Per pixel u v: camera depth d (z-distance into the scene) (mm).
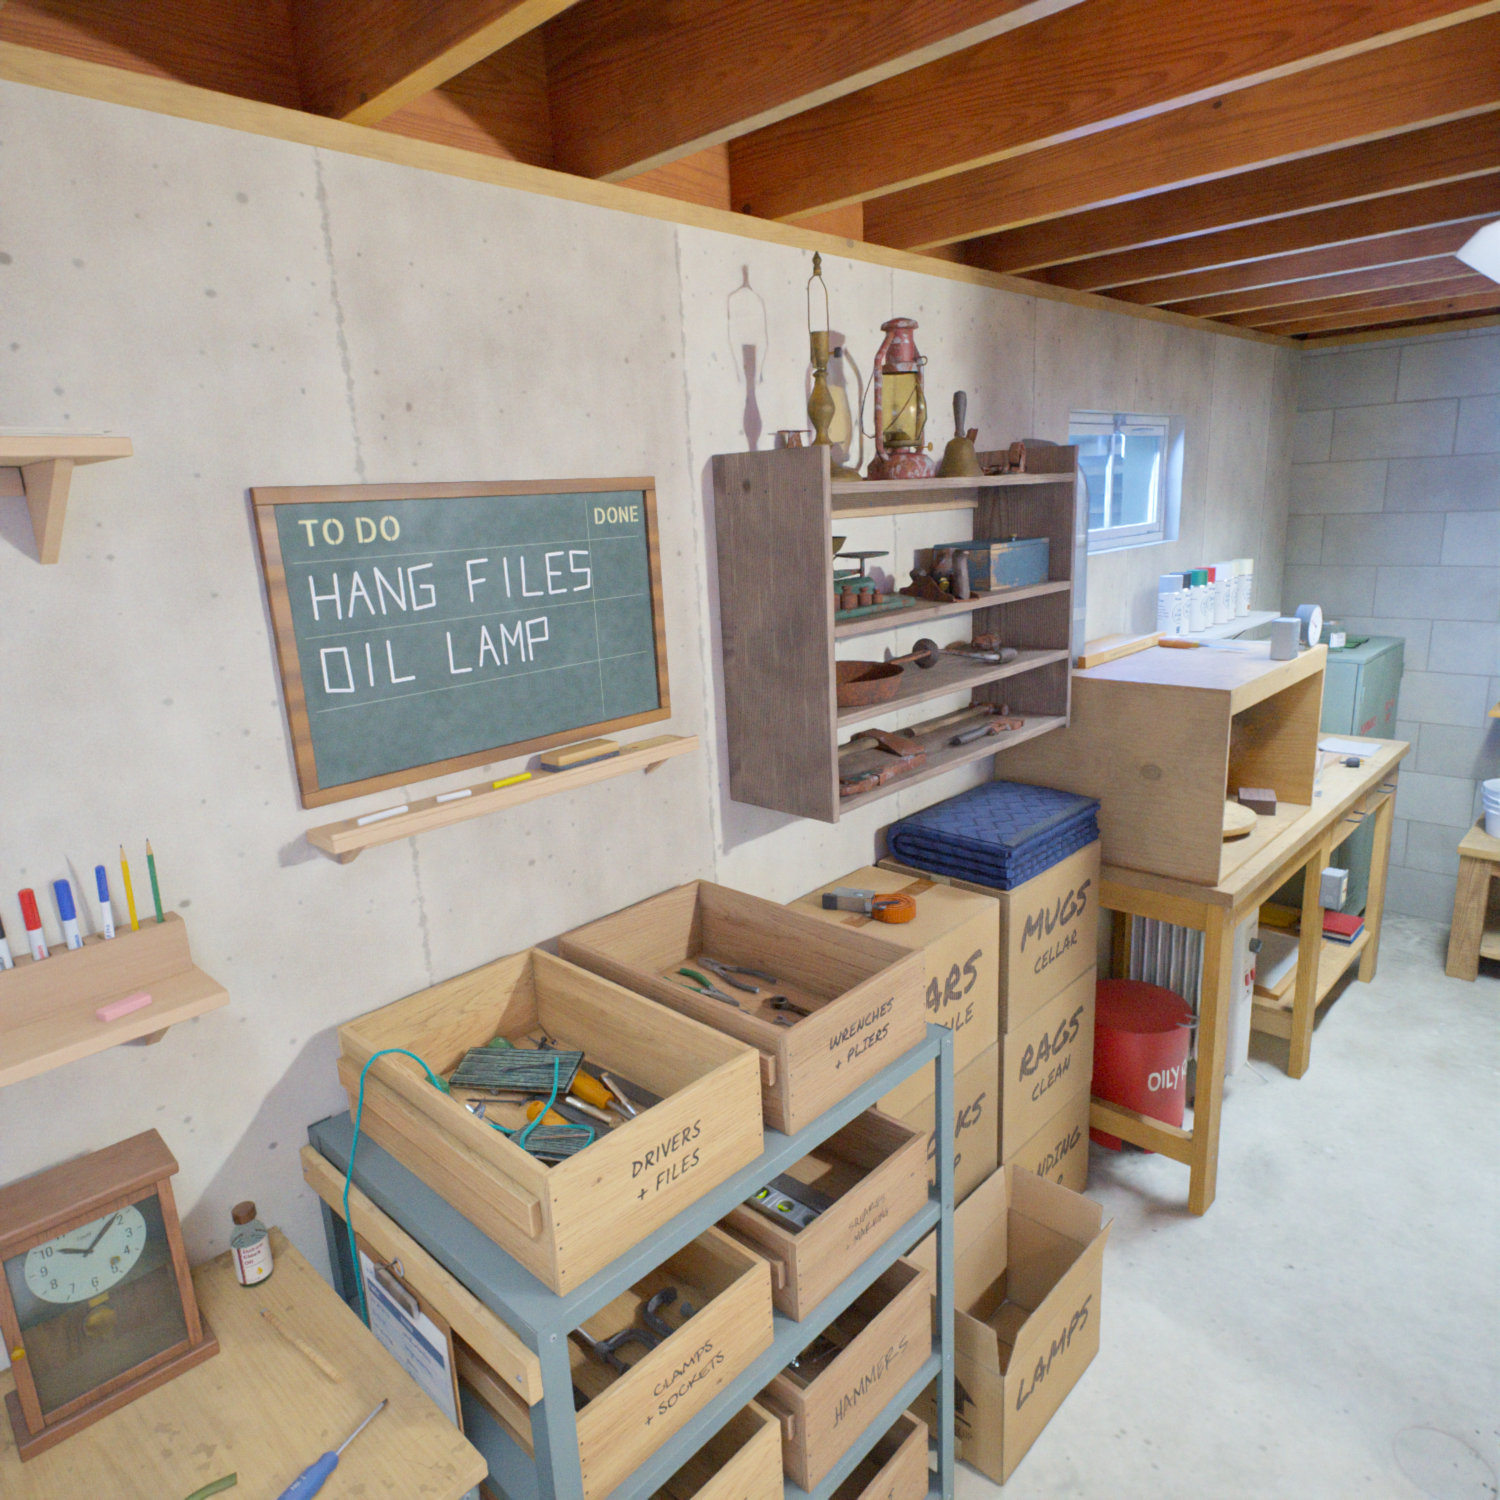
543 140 1607
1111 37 1395
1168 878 2414
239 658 1282
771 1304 1382
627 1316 1439
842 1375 1523
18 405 1087
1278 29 1263
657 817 1842
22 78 1057
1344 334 3959
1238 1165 2731
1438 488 3810
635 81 1470
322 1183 1381
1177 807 2376
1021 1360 1868
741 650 1866
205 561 1239
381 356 1361
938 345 2268
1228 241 2432
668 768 1845
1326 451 4035
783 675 1806
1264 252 2385
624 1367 1337
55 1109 1203
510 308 1490
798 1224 1579
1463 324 3662
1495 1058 3163
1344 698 3637
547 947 1700
